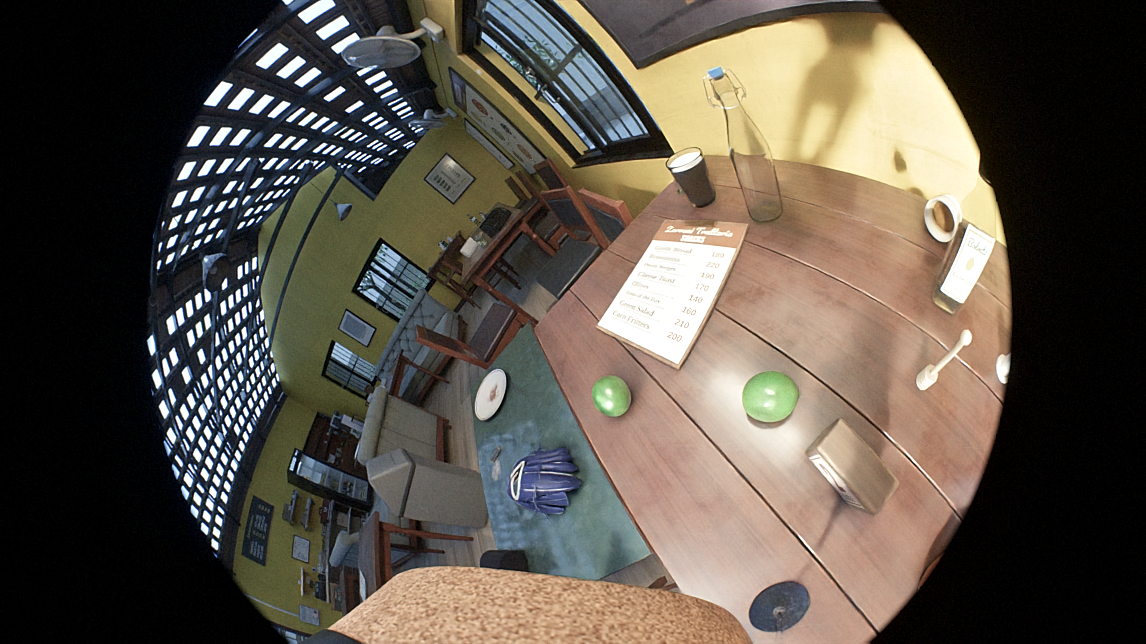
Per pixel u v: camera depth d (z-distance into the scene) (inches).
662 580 22.01
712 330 12.75
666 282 16.49
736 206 15.77
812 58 5.97
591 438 14.16
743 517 6.78
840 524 3.70
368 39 16.89
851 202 8.70
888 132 4.85
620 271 20.98
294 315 107.16
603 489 22.29
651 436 11.89
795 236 11.29
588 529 20.29
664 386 13.02
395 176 110.13
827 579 2.52
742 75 12.54
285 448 89.99
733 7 6.36
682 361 12.81
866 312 6.70
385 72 43.91
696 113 21.31
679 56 15.21
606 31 16.12
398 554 49.04
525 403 37.88
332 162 79.03
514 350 48.67
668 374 13.25
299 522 60.12
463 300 166.62
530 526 24.28
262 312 89.35
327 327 125.50
